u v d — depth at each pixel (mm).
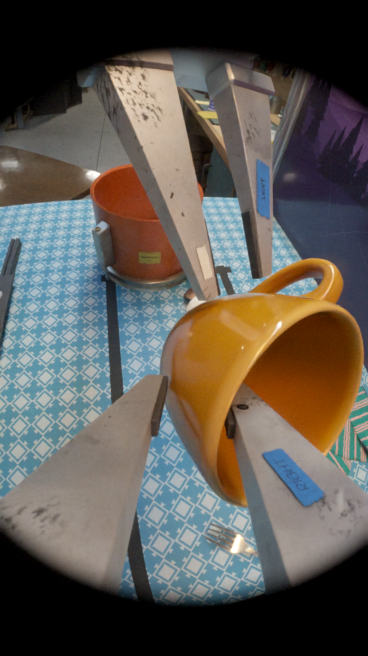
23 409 346
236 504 85
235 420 69
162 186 81
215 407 70
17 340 403
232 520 306
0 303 407
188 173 86
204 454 74
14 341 401
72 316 443
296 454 53
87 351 411
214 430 70
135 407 72
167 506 307
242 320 82
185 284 522
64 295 466
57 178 1402
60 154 2477
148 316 465
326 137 469
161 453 343
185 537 289
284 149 606
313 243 572
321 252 551
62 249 531
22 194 1279
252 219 110
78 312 450
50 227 567
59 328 427
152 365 413
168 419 370
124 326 447
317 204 538
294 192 608
